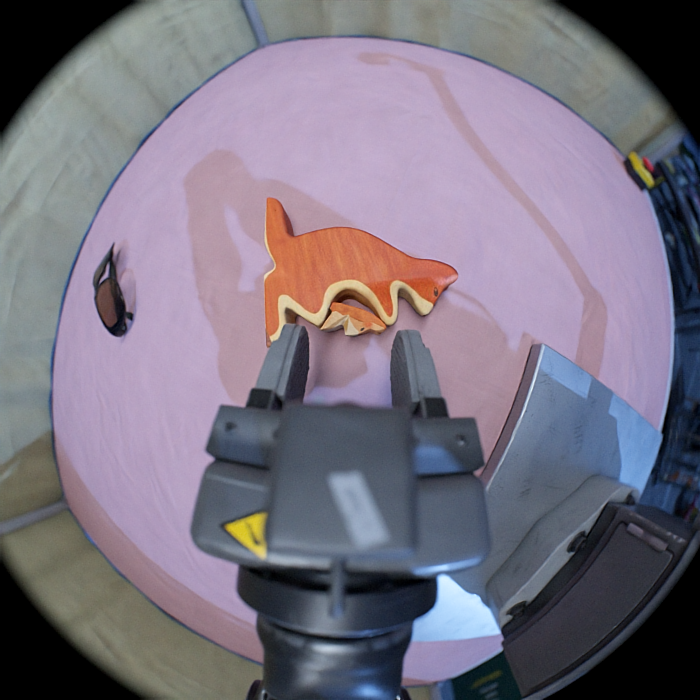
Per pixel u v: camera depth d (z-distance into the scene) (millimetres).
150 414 198
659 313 141
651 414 136
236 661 138
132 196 231
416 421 74
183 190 215
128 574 196
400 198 188
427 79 199
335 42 232
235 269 197
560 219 172
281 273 161
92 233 241
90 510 211
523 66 142
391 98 200
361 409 53
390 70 207
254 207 200
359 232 158
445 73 199
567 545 92
